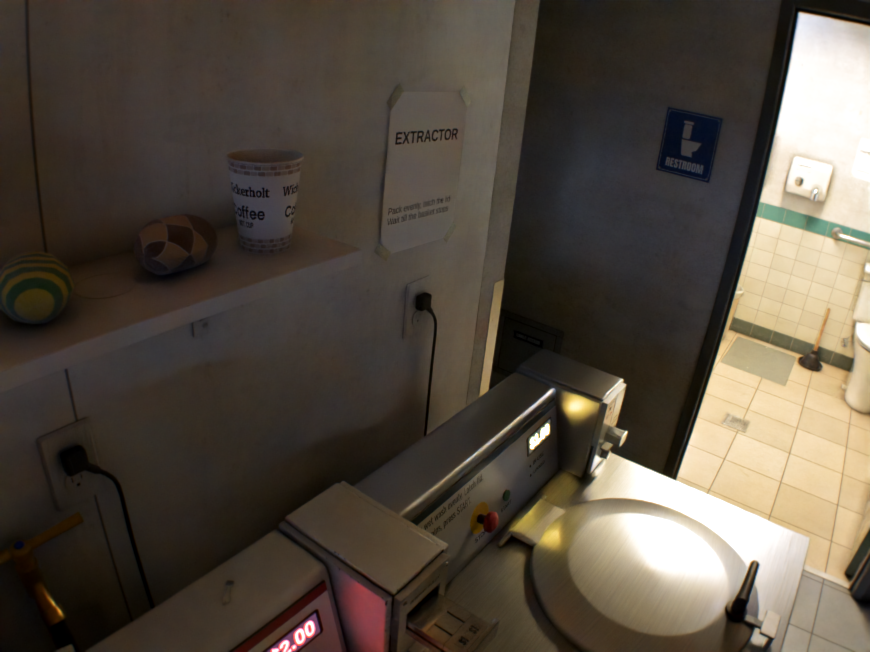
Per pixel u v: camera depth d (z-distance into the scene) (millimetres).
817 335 4020
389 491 965
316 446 1099
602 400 1261
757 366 3901
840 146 3592
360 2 845
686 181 2113
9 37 492
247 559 780
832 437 3174
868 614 2023
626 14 2052
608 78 2166
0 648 657
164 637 649
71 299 556
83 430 694
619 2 2052
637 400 2479
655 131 2126
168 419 807
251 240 700
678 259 2214
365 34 875
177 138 689
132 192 664
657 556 1083
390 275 1120
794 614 2042
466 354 1457
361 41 874
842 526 2498
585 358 2569
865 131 3467
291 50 779
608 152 2254
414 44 968
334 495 900
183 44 651
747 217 2014
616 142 2224
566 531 1142
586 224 2394
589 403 1266
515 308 2705
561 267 2514
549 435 1292
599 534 1133
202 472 888
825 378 3825
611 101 2187
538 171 2448
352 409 1154
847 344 3905
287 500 1077
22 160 546
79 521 686
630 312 2390
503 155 1307
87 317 527
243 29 708
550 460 1310
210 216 765
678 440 2408
